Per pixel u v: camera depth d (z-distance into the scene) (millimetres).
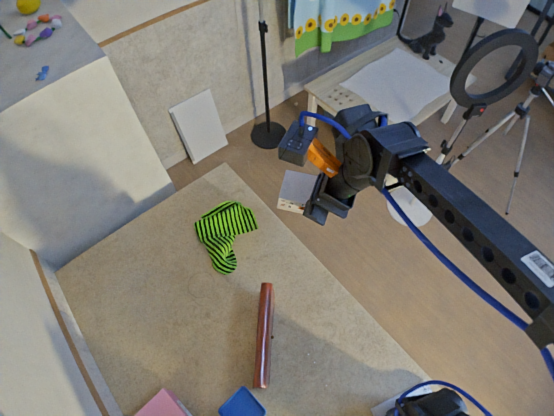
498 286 1522
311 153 504
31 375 434
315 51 2080
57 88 531
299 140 501
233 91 1851
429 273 1567
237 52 1671
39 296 627
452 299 1497
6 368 388
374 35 2391
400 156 350
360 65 1823
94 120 626
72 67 539
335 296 742
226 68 1699
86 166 686
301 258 791
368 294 1518
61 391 480
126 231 835
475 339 1396
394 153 352
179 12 1304
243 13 1521
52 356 527
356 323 710
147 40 1301
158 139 1724
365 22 1785
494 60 2503
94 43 577
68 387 508
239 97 1917
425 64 1827
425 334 1417
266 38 1733
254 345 688
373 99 1662
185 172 1906
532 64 952
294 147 493
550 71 1112
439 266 1585
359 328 704
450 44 2605
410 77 1762
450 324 1436
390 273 1571
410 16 2840
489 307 1470
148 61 1373
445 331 1420
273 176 1884
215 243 786
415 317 1458
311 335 698
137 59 1331
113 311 726
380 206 1770
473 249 288
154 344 689
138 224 845
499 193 1809
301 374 657
